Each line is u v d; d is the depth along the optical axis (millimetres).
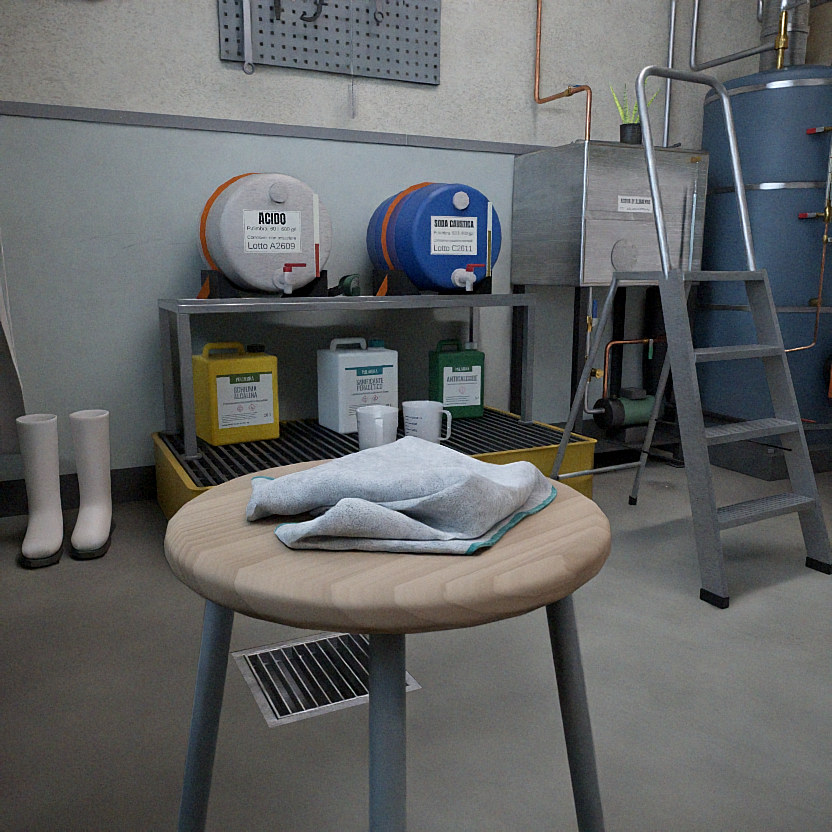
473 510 485
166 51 2445
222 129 2554
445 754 1280
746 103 2933
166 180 2511
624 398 3048
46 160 2352
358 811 1146
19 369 2419
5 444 2437
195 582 463
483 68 2935
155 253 2536
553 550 481
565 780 1216
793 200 2894
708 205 3144
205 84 2512
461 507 482
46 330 2434
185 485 1993
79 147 2385
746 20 3458
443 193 2463
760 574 2031
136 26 2396
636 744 1308
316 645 1657
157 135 2476
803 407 3033
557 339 3308
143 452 2630
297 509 523
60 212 2393
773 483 2882
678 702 1434
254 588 435
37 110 2314
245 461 2233
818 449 2995
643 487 2826
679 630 1718
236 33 2509
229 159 2586
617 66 3199
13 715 1388
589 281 2752
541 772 1235
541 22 3009
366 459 590
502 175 3052
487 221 2551
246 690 1471
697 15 3257
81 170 2398
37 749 1291
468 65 2906
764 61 3121
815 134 2837
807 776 1227
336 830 1108
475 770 1240
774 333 2059
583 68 3129
